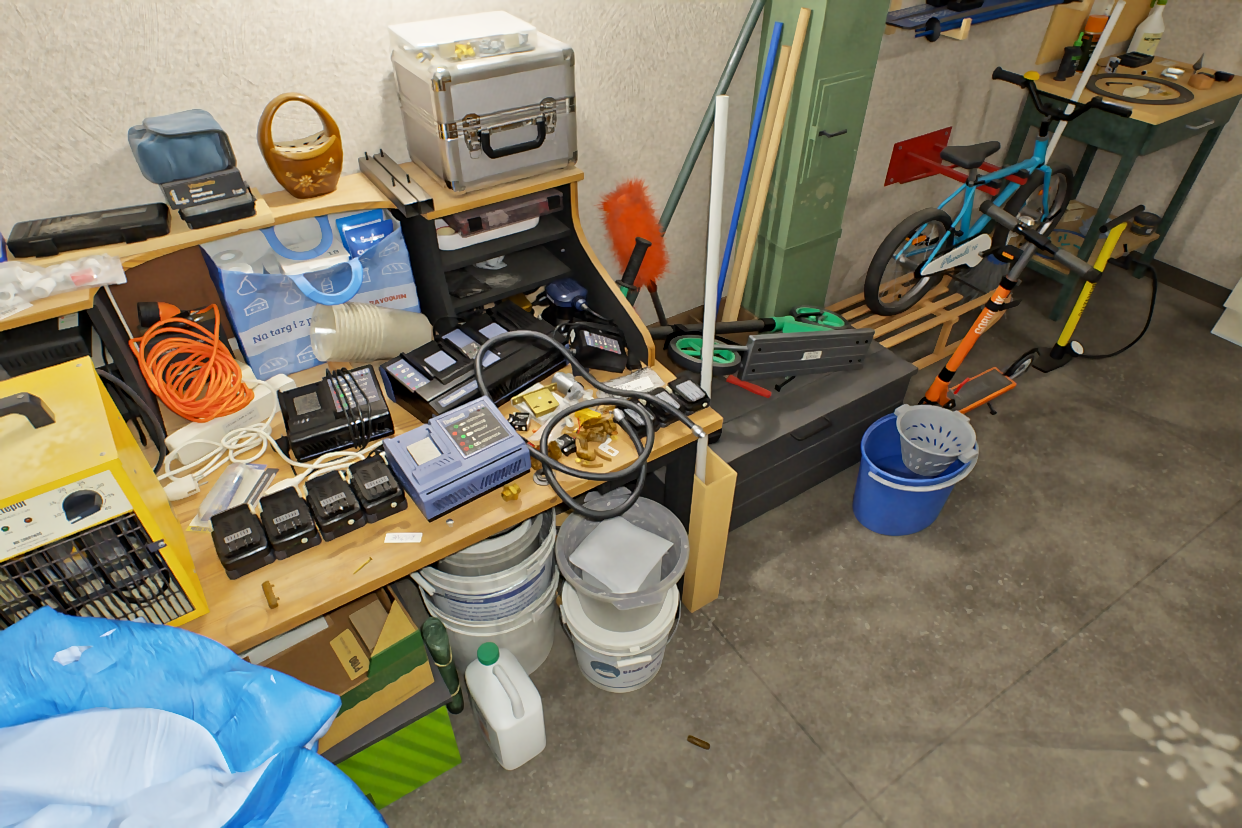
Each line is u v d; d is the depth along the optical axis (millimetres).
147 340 1510
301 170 1500
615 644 1698
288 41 1458
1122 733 1812
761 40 2075
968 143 2905
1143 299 3286
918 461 2204
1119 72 2933
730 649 1978
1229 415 2700
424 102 1475
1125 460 2524
